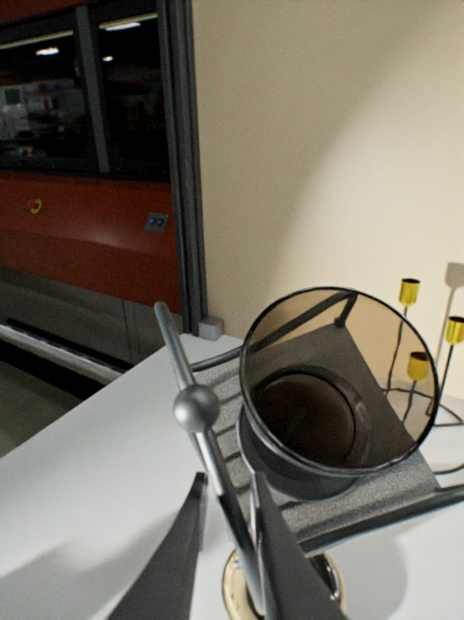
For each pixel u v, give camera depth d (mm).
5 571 403
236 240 738
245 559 115
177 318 1701
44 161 1753
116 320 1937
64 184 1544
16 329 1673
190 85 655
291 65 577
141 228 1308
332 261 656
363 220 605
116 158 1523
